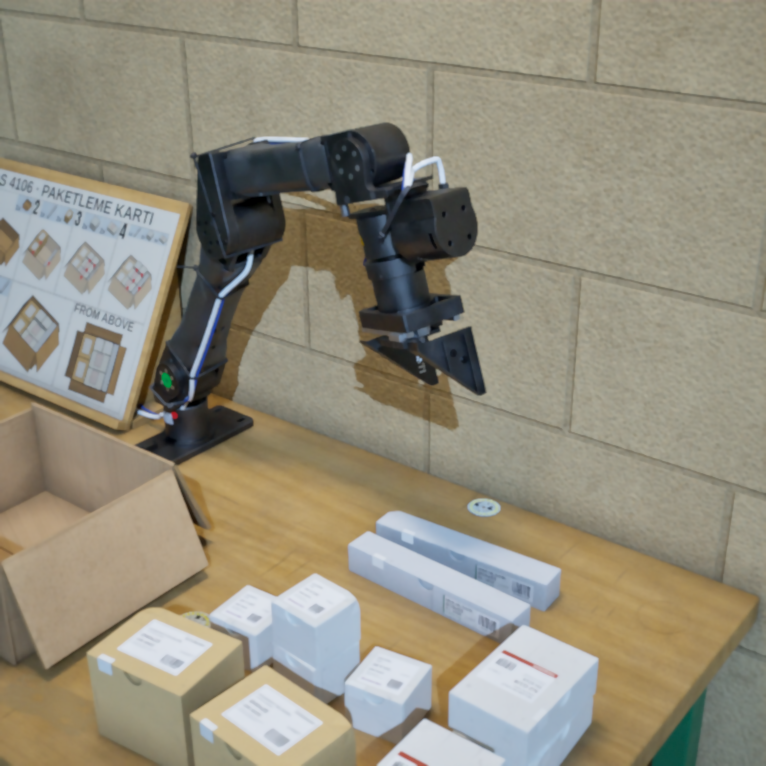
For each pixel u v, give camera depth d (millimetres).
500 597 1182
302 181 1185
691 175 1119
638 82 1119
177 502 1251
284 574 1282
